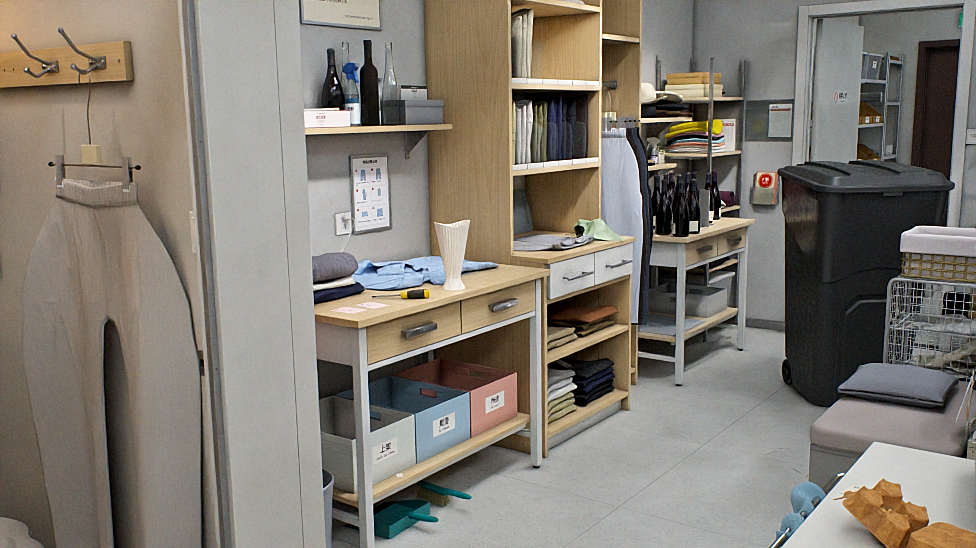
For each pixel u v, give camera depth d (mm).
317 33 3513
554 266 3854
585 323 4289
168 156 1888
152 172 1929
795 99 5882
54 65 2048
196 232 1607
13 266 2349
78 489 2227
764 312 6231
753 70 6029
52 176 2170
